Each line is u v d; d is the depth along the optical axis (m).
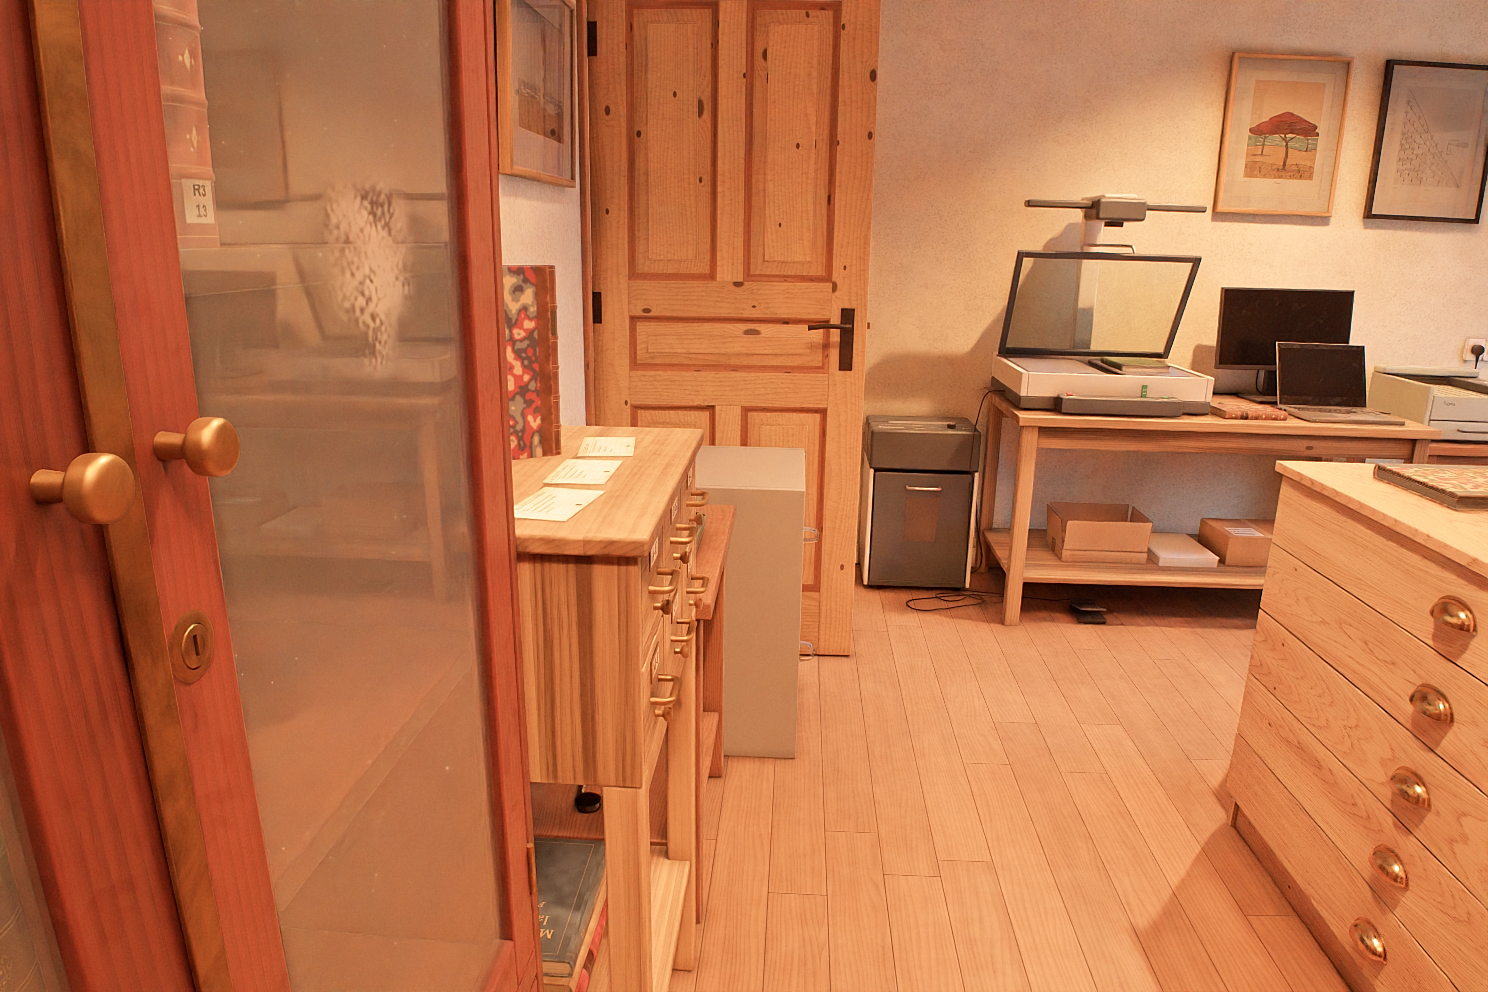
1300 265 3.464
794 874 1.960
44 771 0.285
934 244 3.534
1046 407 3.132
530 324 1.211
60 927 0.298
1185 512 3.751
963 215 3.498
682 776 1.577
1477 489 1.584
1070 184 3.443
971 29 3.321
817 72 2.534
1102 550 3.358
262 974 0.414
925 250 3.542
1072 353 3.478
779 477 2.330
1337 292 3.356
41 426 0.282
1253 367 3.420
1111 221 3.137
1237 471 3.692
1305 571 1.811
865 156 2.588
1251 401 3.445
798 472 2.383
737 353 2.749
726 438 2.818
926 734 2.533
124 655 0.323
